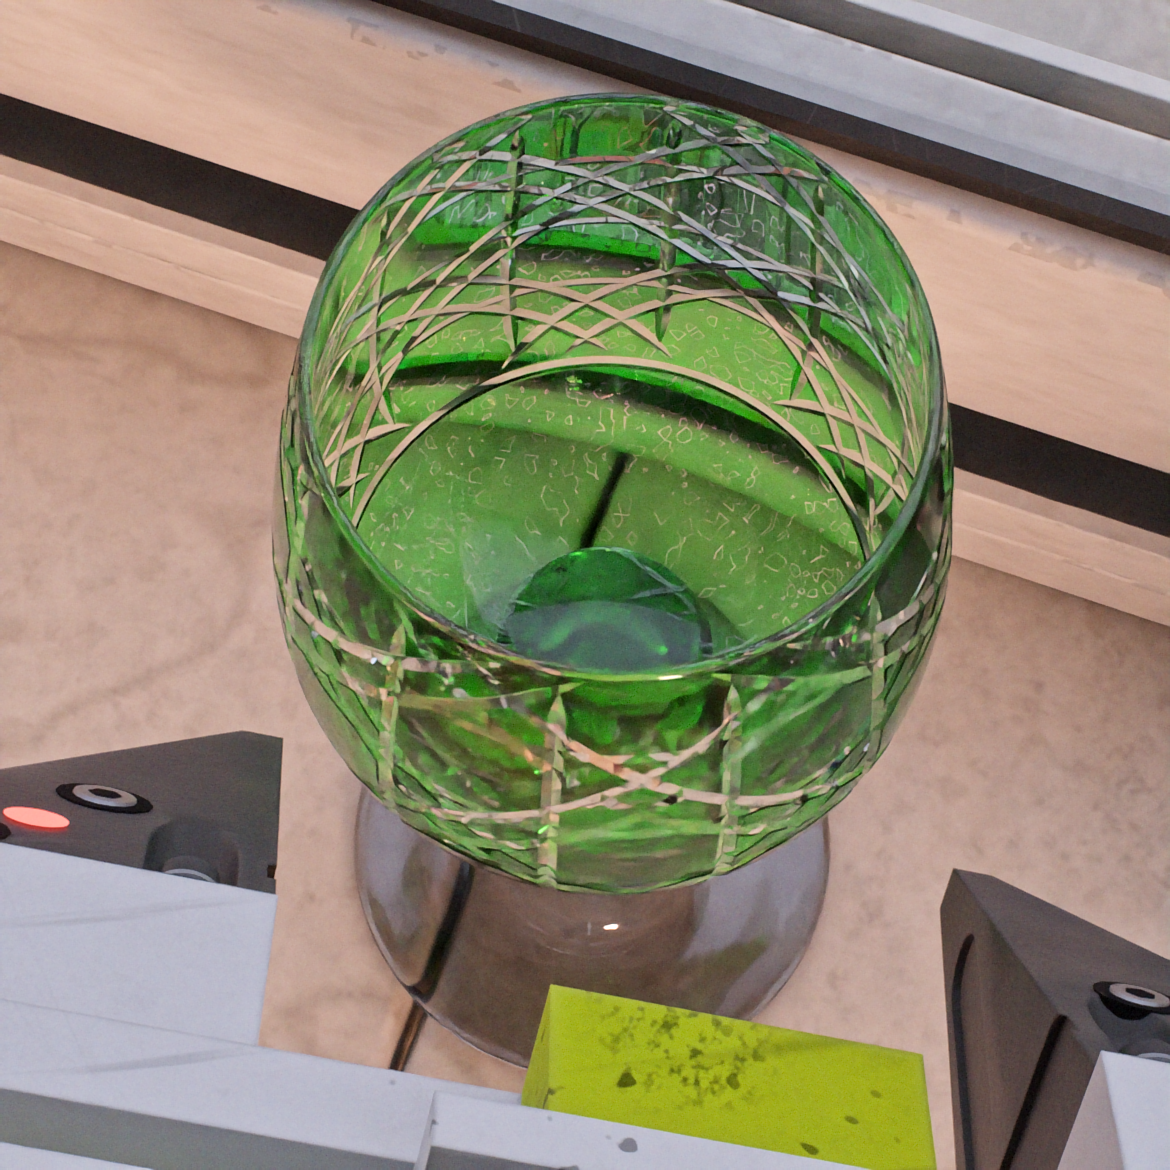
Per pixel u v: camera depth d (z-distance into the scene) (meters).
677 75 0.452
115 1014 0.258
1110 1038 0.303
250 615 0.507
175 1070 0.253
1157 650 0.508
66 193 0.507
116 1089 0.249
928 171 0.450
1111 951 0.326
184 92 0.489
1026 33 0.547
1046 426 0.490
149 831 0.293
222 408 0.519
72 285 0.526
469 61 0.457
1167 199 0.452
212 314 0.525
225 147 0.500
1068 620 0.510
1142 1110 0.278
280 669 0.504
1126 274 0.448
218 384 0.520
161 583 0.508
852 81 0.457
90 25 0.481
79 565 0.509
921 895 0.493
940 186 0.452
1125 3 0.549
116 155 0.521
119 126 0.505
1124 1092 0.279
